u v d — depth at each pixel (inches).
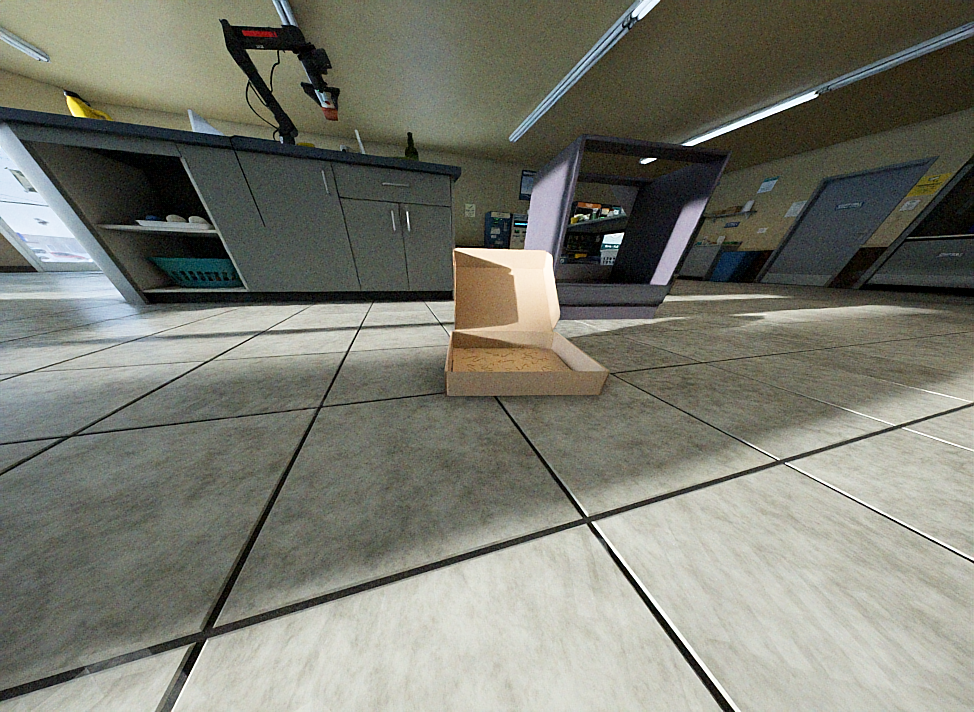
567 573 8.39
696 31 83.13
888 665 6.59
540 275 32.34
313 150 44.78
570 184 35.19
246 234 49.80
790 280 181.52
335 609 7.39
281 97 122.60
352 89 115.58
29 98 114.70
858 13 76.06
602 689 6.11
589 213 215.43
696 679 6.29
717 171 37.02
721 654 6.71
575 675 6.31
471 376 18.29
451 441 14.45
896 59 89.59
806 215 170.38
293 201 48.89
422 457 13.21
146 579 7.96
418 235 58.01
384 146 168.89
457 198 197.14
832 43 86.26
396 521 9.93
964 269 124.68
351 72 105.12
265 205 48.14
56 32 89.56
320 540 9.19
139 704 5.75
